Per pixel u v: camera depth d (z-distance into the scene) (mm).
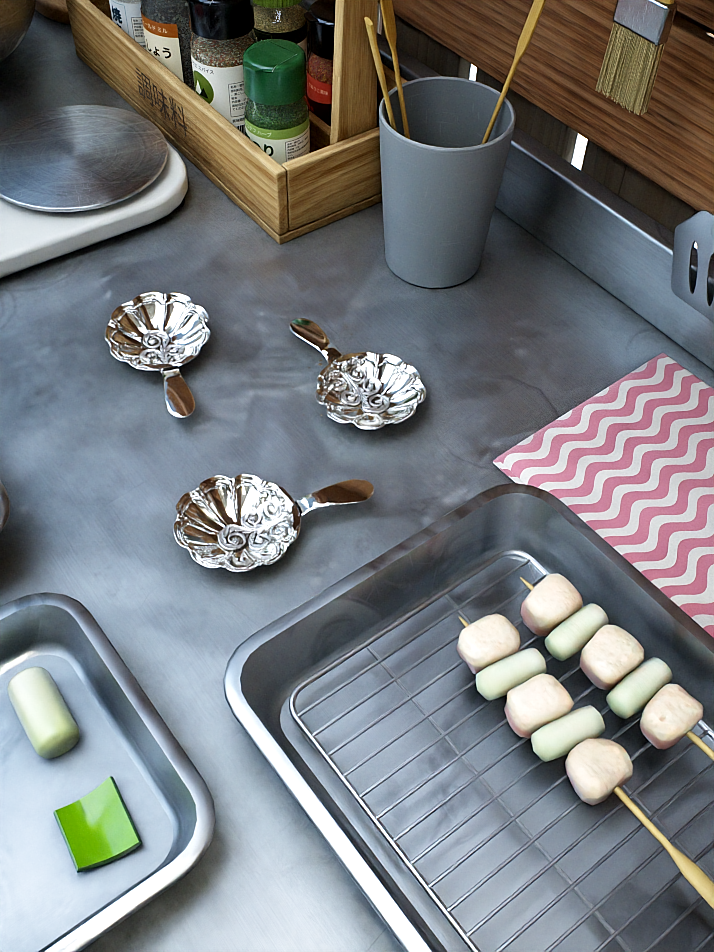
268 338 653
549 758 439
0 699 481
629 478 577
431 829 445
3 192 699
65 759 462
